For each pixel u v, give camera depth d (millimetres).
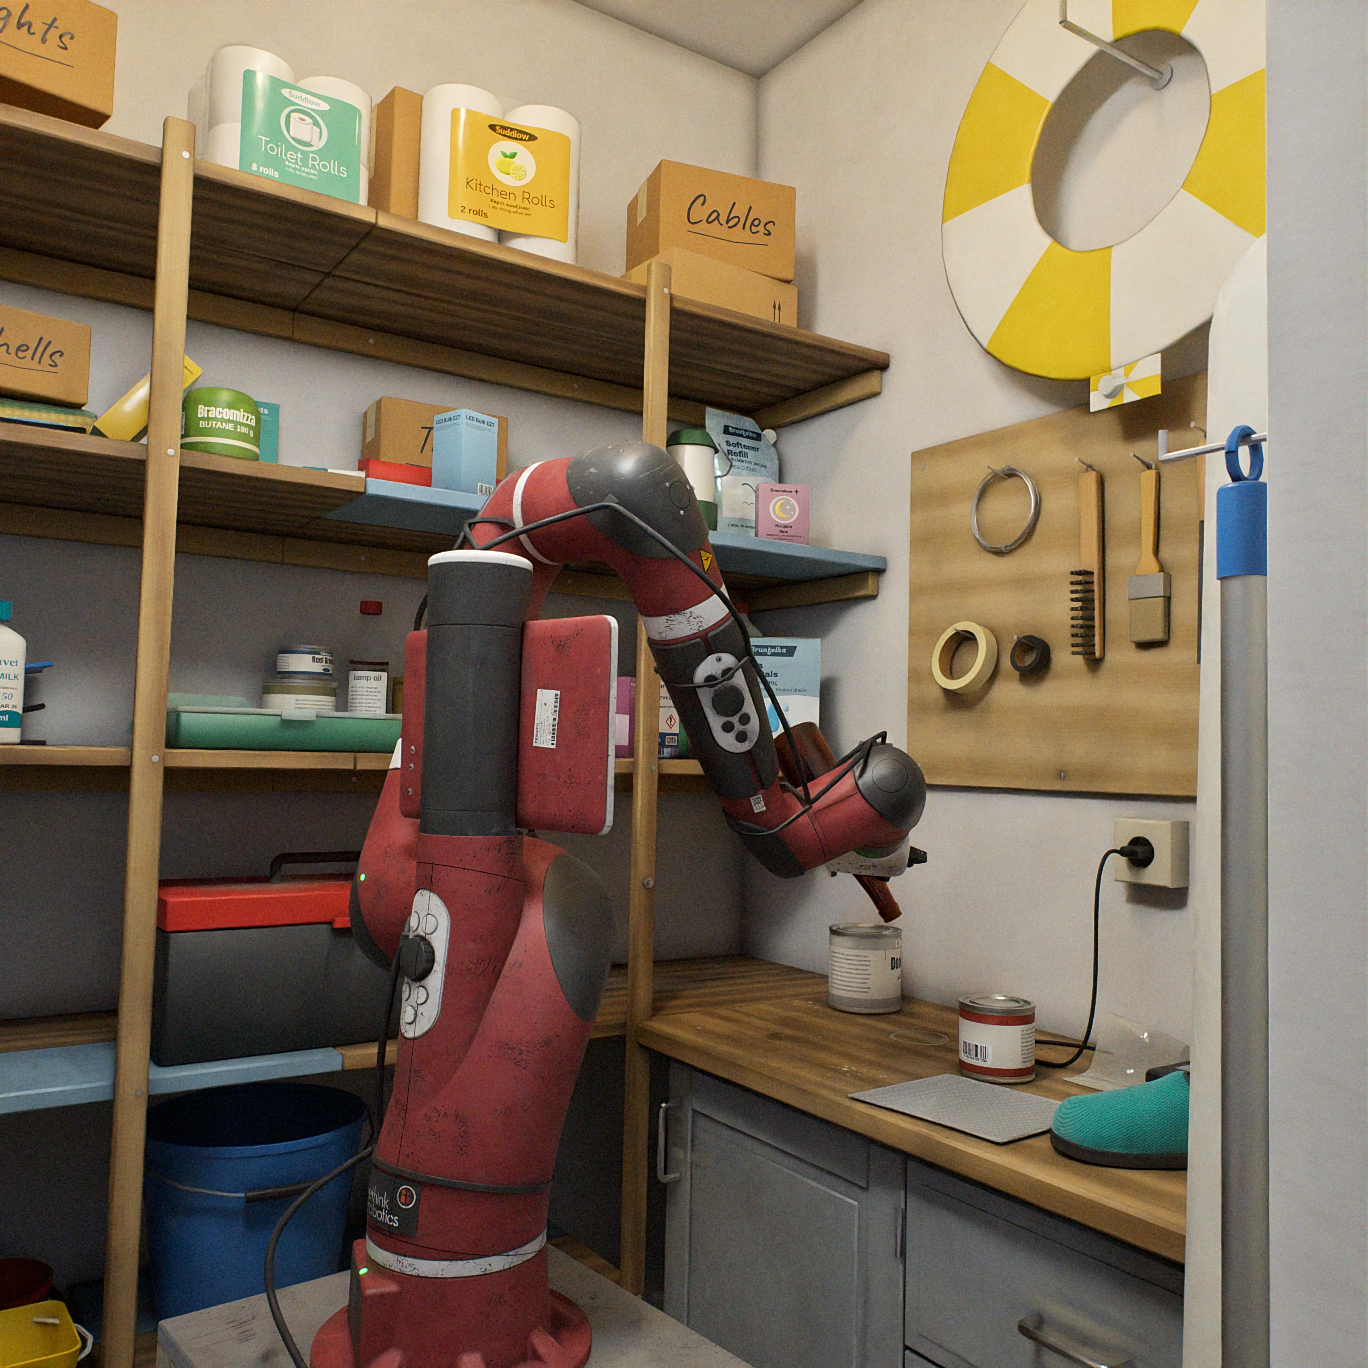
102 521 1634
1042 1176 1069
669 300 1710
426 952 885
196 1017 1371
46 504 1582
